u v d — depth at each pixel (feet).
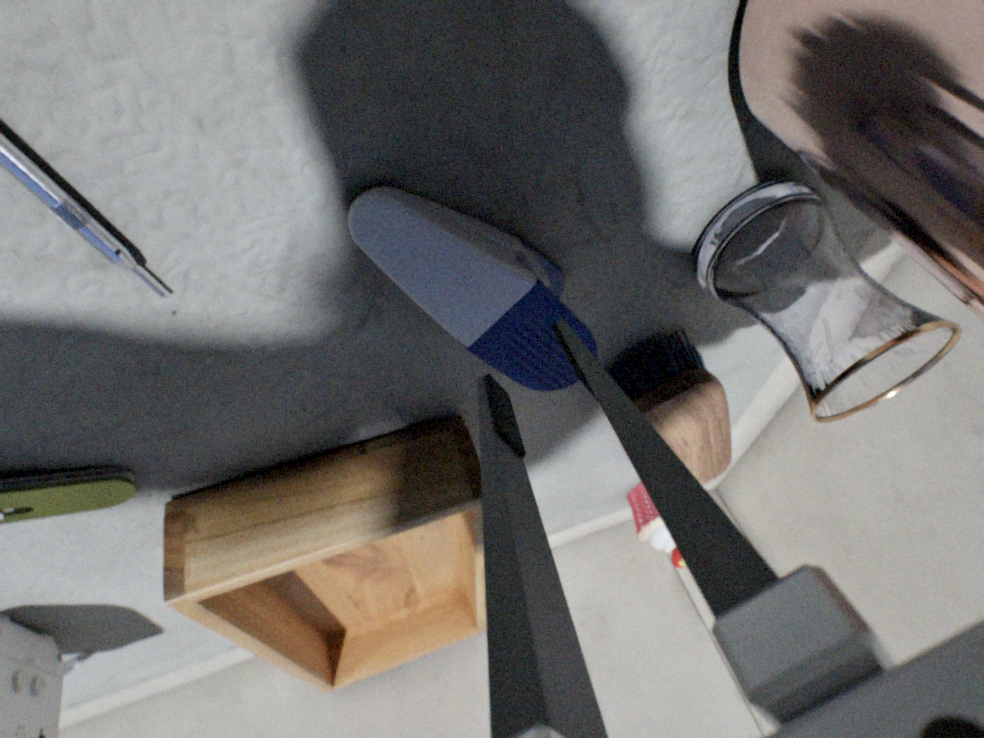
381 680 1.660
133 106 0.455
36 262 0.526
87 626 1.130
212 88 0.465
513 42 0.524
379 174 0.581
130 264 0.542
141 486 0.842
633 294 0.910
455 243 0.595
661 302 0.958
